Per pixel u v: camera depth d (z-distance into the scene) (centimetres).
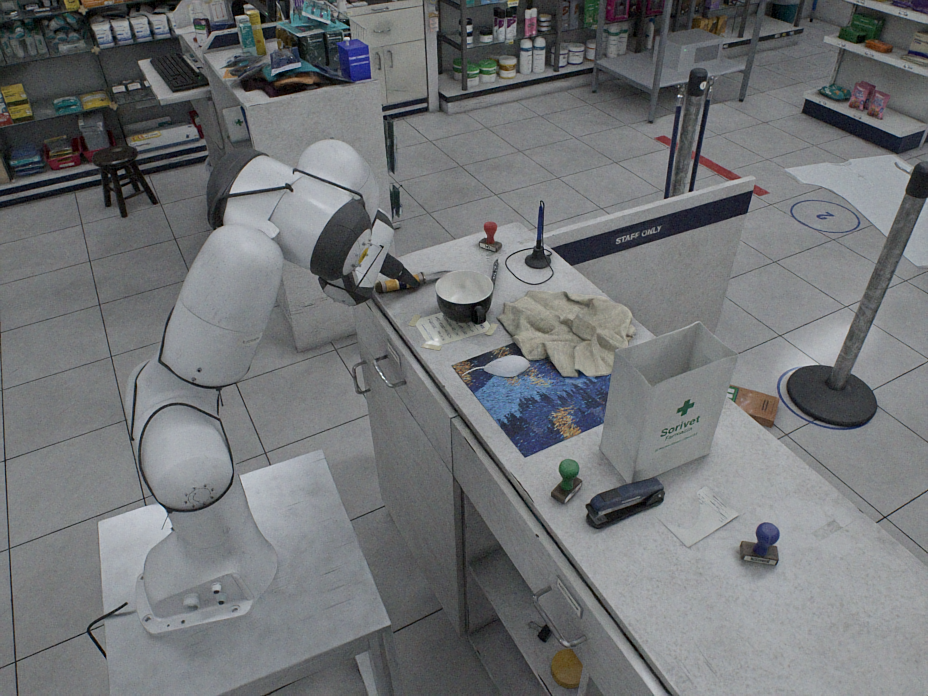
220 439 89.2
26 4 354.2
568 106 481.9
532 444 122.0
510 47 515.1
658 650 93.6
